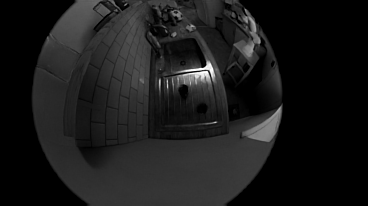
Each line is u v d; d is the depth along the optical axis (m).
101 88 0.310
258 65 0.503
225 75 1.198
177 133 0.537
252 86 0.806
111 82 0.367
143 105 0.618
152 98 0.689
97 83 0.290
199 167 0.135
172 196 0.053
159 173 0.136
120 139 0.367
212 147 0.250
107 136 0.300
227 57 1.213
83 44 0.192
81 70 0.089
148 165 0.178
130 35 0.510
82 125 0.200
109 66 0.354
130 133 0.446
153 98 0.685
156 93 0.682
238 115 0.922
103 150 0.225
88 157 0.128
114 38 0.364
